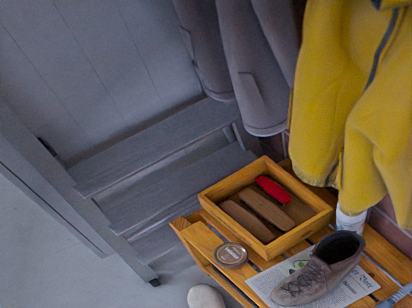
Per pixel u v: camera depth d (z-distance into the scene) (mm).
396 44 724
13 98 1226
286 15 868
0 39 1090
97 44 1224
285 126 1225
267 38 922
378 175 876
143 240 1903
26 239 2156
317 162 955
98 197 1708
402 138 711
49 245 2150
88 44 1212
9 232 2162
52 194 1577
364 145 795
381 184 906
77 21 1148
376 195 929
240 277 1642
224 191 1654
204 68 1148
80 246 2150
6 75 1166
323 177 998
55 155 1353
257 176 1694
